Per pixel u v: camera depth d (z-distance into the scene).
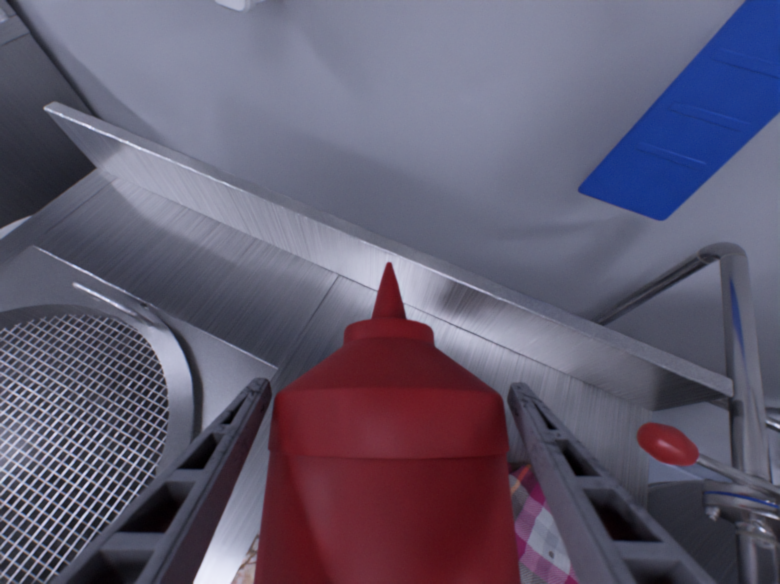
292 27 0.504
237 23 0.538
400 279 0.398
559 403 0.395
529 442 0.088
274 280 0.449
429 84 0.485
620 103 0.405
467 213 0.658
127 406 0.558
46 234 0.460
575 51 0.384
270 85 0.610
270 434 0.096
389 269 0.133
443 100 0.496
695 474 1.199
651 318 0.674
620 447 0.376
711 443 0.979
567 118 0.444
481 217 0.650
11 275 0.427
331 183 0.762
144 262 0.449
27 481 0.468
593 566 0.060
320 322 0.424
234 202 0.420
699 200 0.456
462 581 0.069
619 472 0.363
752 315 0.364
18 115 0.796
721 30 0.286
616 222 0.536
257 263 0.460
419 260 0.359
